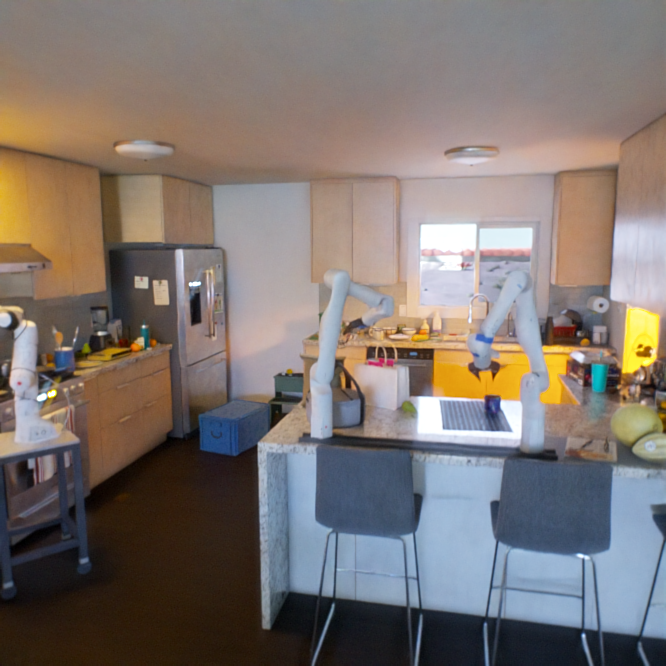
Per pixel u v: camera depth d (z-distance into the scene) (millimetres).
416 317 5957
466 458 2456
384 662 2548
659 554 2468
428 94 2554
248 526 3798
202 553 3466
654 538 2638
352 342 5478
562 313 5324
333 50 1976
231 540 3618
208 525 3815
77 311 5026
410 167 4904
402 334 5750
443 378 5372
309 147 3894
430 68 2181
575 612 2762
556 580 2760
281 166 4800
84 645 2667
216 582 3164
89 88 2427
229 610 2919
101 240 4797
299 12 1654
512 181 5582
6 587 3007
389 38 1865
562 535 2181
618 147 3960
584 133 3460
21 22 1715
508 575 2807
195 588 3110
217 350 6036
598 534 2167
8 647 2656
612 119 3080
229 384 6504
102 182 5293
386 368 3183
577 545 2185
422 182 5760
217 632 2753
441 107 2794
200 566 3324
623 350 4731
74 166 4443
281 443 2637
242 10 1638
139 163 4583
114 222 5323
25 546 3558
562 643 2663
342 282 2532
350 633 2740
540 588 2782
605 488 2133
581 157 4400
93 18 1689
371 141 3685
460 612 2885
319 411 2605
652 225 3071
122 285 5403
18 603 2986
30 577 3222
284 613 2893
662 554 2461
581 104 2750
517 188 5581
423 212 5798
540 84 2405
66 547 3174
